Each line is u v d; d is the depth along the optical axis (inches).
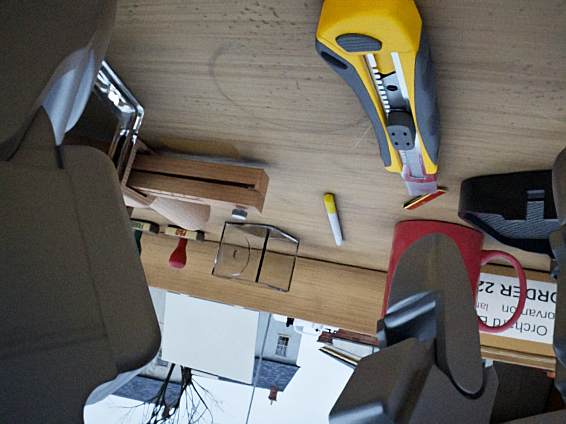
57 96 2.12
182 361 68.52
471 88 6.75
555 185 3.95
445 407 3.59
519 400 216.32
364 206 14.50
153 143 12.75
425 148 7.75
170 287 31.50
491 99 6.91
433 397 3.57
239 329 65.09
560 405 197.60
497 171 9.55
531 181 9.02
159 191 12.44
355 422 3.65
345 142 9.78
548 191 8.68
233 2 5.98
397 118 6.90
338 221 16.82
